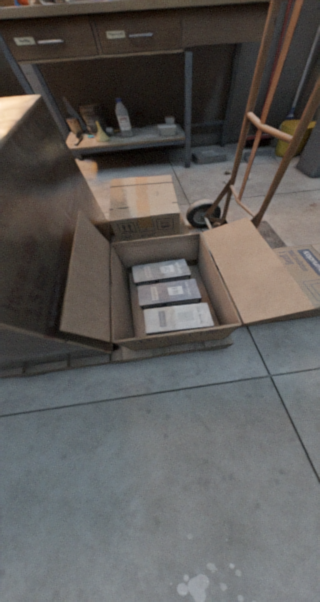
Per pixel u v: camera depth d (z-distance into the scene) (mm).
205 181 1502
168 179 800
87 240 474
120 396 649
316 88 389
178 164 1704
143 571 439
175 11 930
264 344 733
